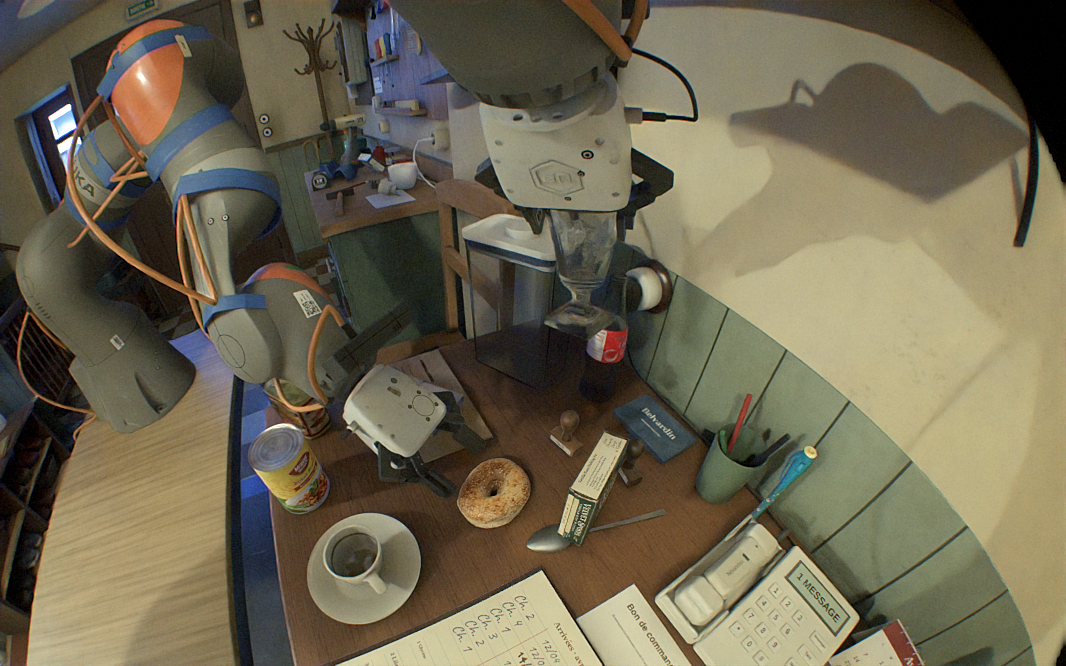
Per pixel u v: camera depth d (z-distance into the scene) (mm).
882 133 178
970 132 94
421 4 105
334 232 987
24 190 1399
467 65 141
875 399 282
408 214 1043
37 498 1256
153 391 642
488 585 418
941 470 218
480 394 634
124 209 421
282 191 2498
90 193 350
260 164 371
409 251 1139
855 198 235
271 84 1944
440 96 925
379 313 1240
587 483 392
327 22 1793
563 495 494
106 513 498
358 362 374
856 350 290
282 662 769
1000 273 122
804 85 222
